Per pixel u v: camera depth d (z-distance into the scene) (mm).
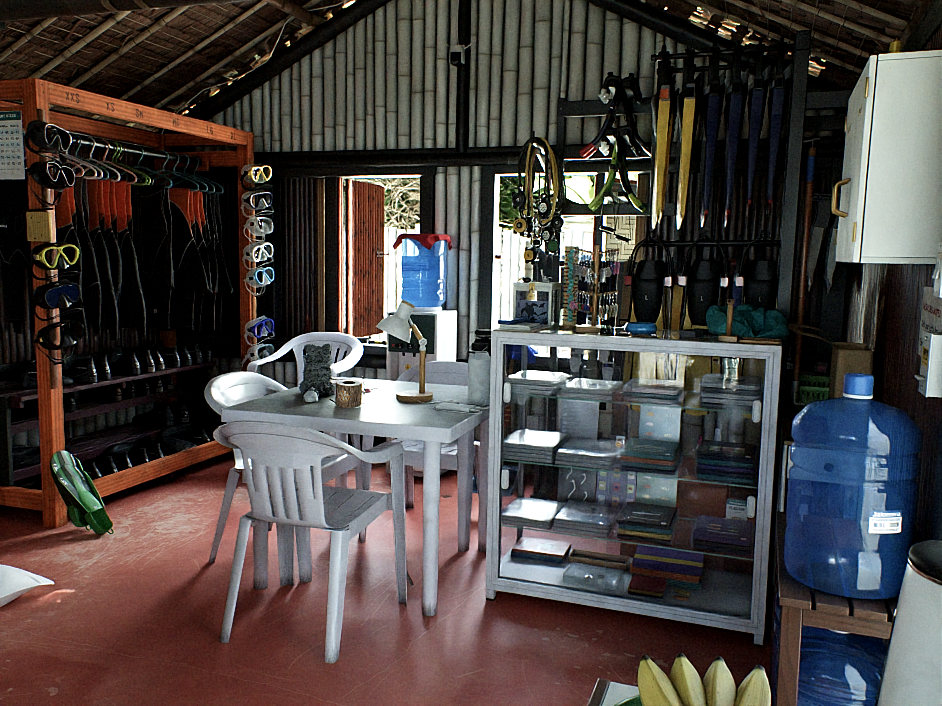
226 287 5153
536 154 4153
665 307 3412
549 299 3183
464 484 3641
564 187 4387
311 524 2724
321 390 3347
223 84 5451
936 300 1897
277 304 5495
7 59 4342
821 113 4247
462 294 4999
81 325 3803
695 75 4424
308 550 3289
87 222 4202
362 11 4977
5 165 3754
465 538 3659
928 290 1999
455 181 4942
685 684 784
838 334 4314
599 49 4588
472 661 2684
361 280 5526
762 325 2925
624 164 4176
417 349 4689
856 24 3434
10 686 2501
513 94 4777
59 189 3697
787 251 3092
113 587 3221
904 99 1843
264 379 3771
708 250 4488
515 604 3124
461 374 4101
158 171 4907
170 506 4231
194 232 4927
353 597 3159
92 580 3286
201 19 4710
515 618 3004
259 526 3184
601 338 2895
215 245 5132
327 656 2660
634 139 4077
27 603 3072
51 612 2999
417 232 7408
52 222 3754
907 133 1848
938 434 1859
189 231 4896
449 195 4961
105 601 3095
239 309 5618
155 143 5258
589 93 4624
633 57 4528
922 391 1783
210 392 3394
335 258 5263
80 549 3618
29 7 2420
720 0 4079
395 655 2714
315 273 5446
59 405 3851
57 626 2890
